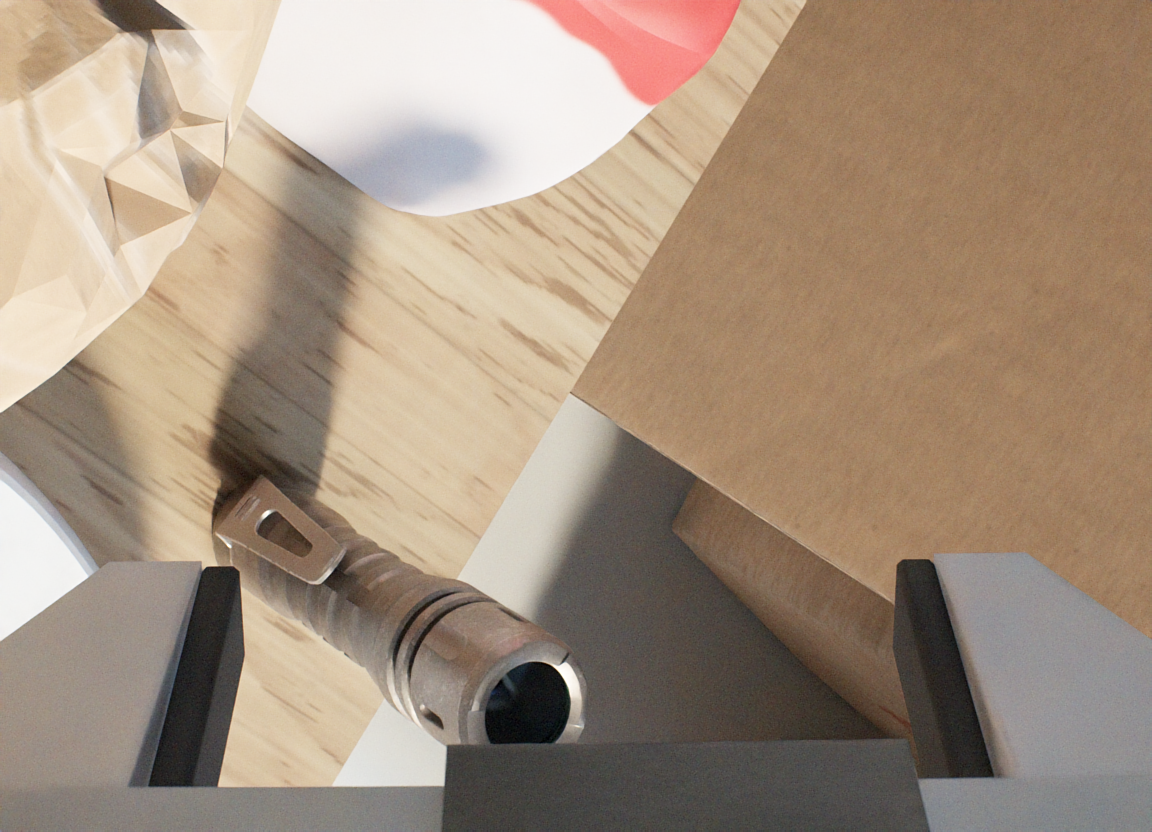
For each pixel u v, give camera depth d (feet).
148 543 1.211
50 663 0.400
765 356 1.672
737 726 2.089
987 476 1.614
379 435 1.263
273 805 0.227
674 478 2.005
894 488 1.626
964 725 0.391
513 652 1.008
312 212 1.219
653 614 2.022
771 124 1.718
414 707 1.044
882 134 1.696
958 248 1.660
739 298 1.688
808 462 1.645
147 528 1.209
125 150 0.807
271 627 1.254
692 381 1.680
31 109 0.785
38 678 0.395
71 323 0.818
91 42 0.783
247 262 1.207
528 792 0.224
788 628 1.977
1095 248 1.639
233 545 1.204
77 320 0.819
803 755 0.230
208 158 0.836
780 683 2.103
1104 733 0.374
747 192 1.708
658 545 2.011
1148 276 1.626
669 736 2.056
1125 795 0.227
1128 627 0.411
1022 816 0.224
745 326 1.682
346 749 1.291
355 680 1.285
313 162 1.214
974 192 1.669
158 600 0.424
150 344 1.191
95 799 0.227
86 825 0.224
